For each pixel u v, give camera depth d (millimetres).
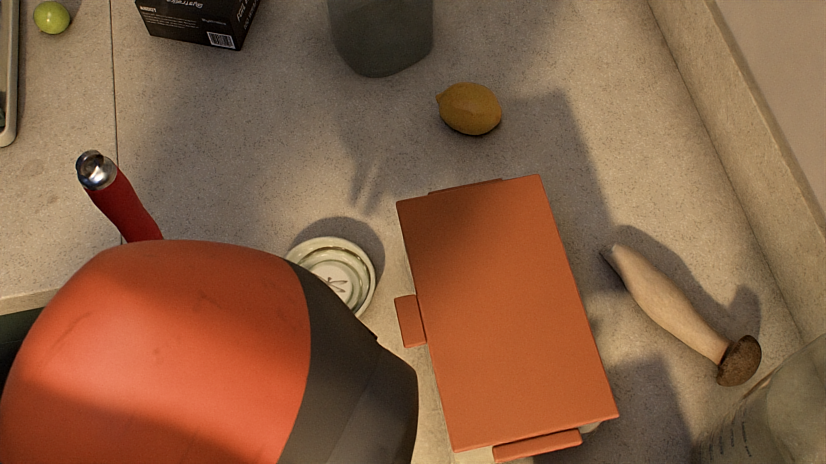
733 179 793
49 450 268
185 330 276
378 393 319
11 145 835
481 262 649
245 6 878
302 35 898
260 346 289
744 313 738
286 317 304
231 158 824
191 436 275
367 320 740
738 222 781
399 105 852
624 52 880
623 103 848
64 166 822
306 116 847
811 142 143
